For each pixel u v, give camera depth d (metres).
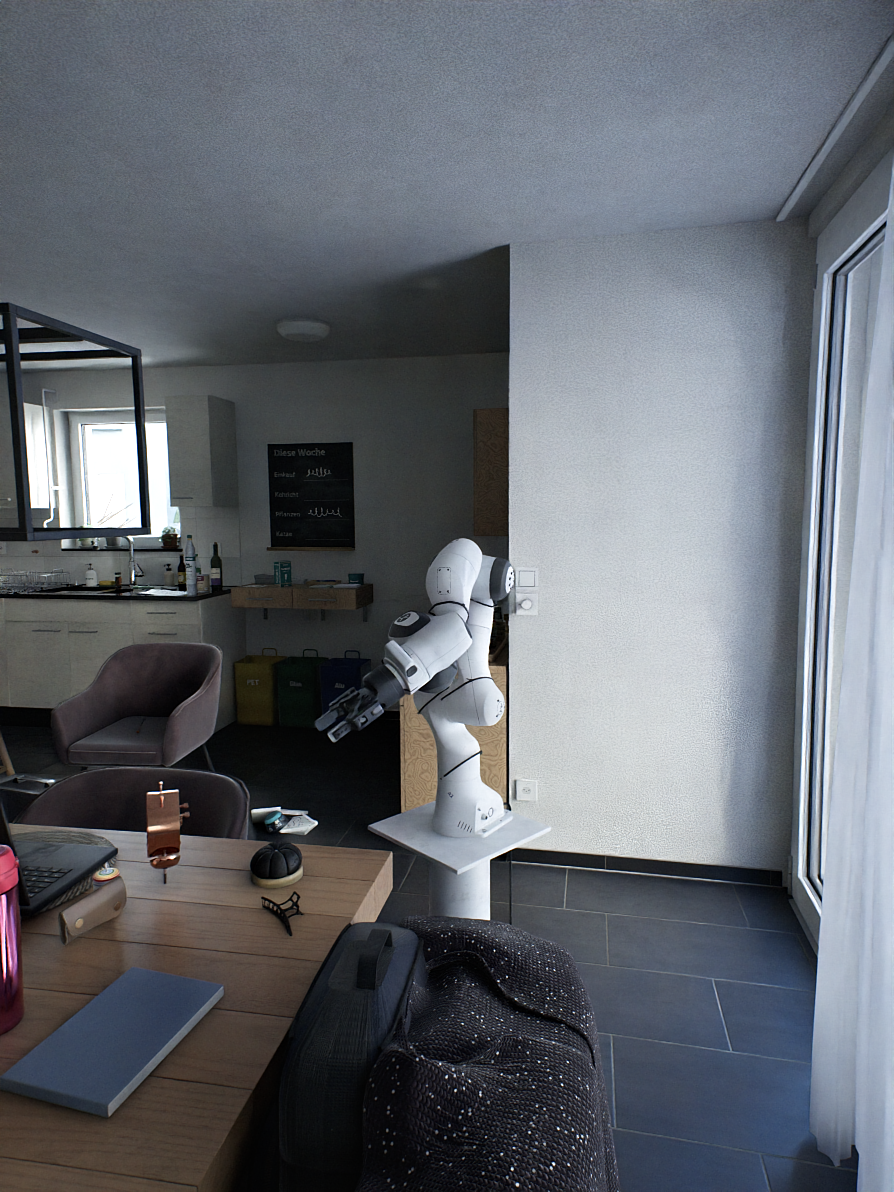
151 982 1.044
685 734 2.860
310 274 3.151
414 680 1.412
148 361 4.962
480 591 1.854
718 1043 2.029
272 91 1.802
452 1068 0.772
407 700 3.062
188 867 1.405
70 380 5.316
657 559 2.814
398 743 4.576
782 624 2.753
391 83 1.769
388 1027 0.825
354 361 4.907
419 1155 0.724
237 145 2.060
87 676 4.846
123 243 2.802
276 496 5.092
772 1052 2.000
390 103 1.853
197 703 3.192
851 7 1.547
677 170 2.233
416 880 2.893
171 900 1.289
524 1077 0.797
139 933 1.192
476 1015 0.881
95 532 1.012
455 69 1.717
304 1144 0.776
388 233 2.695
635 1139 1.731
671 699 2.857
